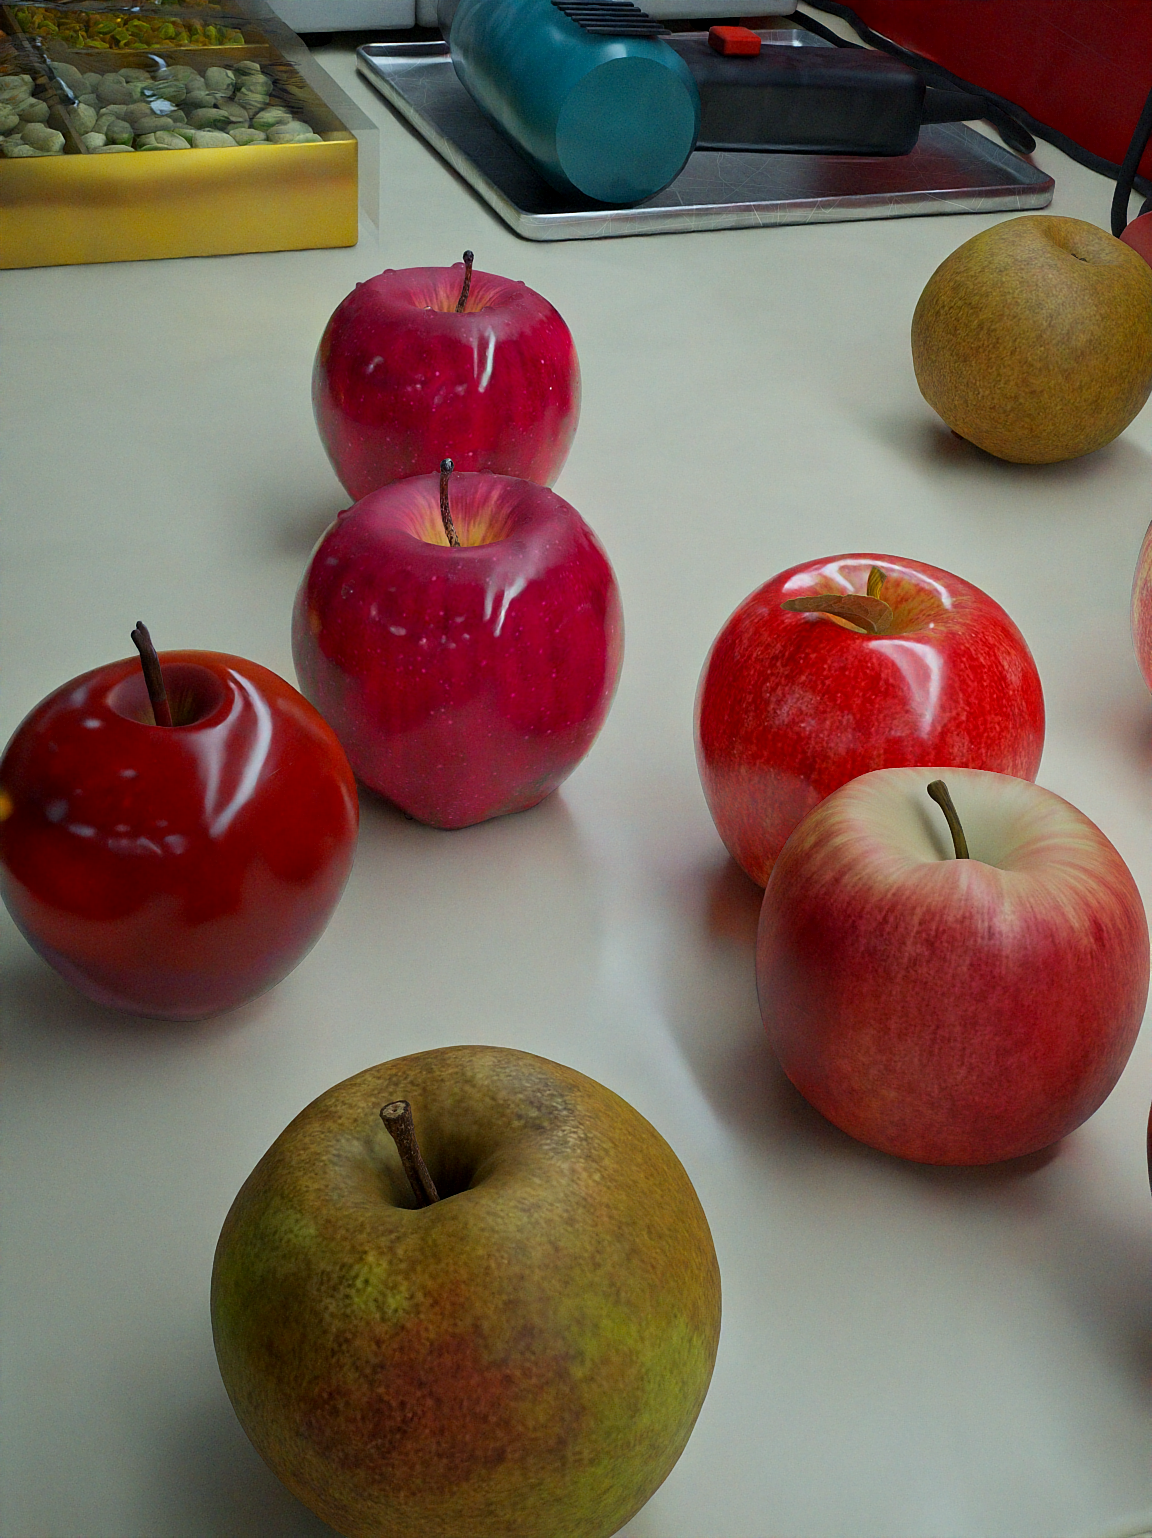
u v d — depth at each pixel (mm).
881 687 471
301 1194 334
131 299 824
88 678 450
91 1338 393
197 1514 363
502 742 503
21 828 430
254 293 836
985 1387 395
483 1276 318
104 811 422
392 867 522
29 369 763
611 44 887
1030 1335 406
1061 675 619
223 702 442
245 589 635
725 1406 388
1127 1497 376
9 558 643
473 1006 479
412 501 522
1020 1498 375
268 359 782
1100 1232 430
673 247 907
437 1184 348
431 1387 317
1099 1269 422
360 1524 331
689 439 743
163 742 429
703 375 791
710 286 870
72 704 440
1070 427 705
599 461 724
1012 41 1100
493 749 504
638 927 507
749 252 907
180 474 698
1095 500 719
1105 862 427
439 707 495
